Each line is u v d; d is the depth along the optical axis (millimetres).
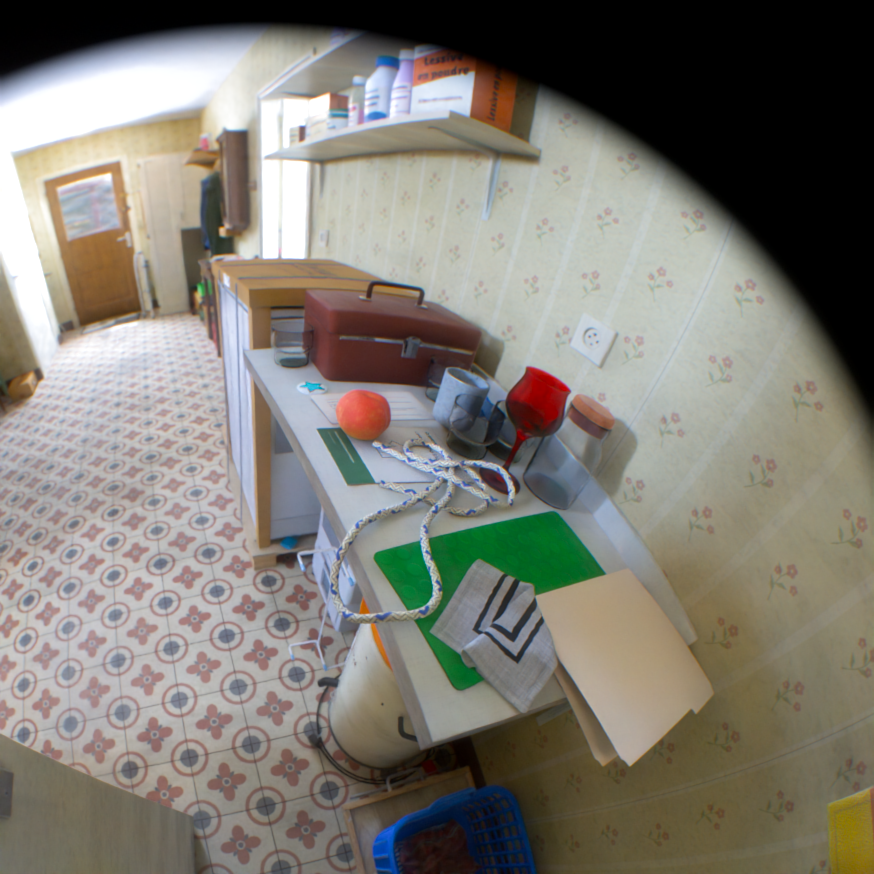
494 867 920
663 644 360
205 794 1191
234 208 1222
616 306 234
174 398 2083
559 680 365
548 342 403
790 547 152
